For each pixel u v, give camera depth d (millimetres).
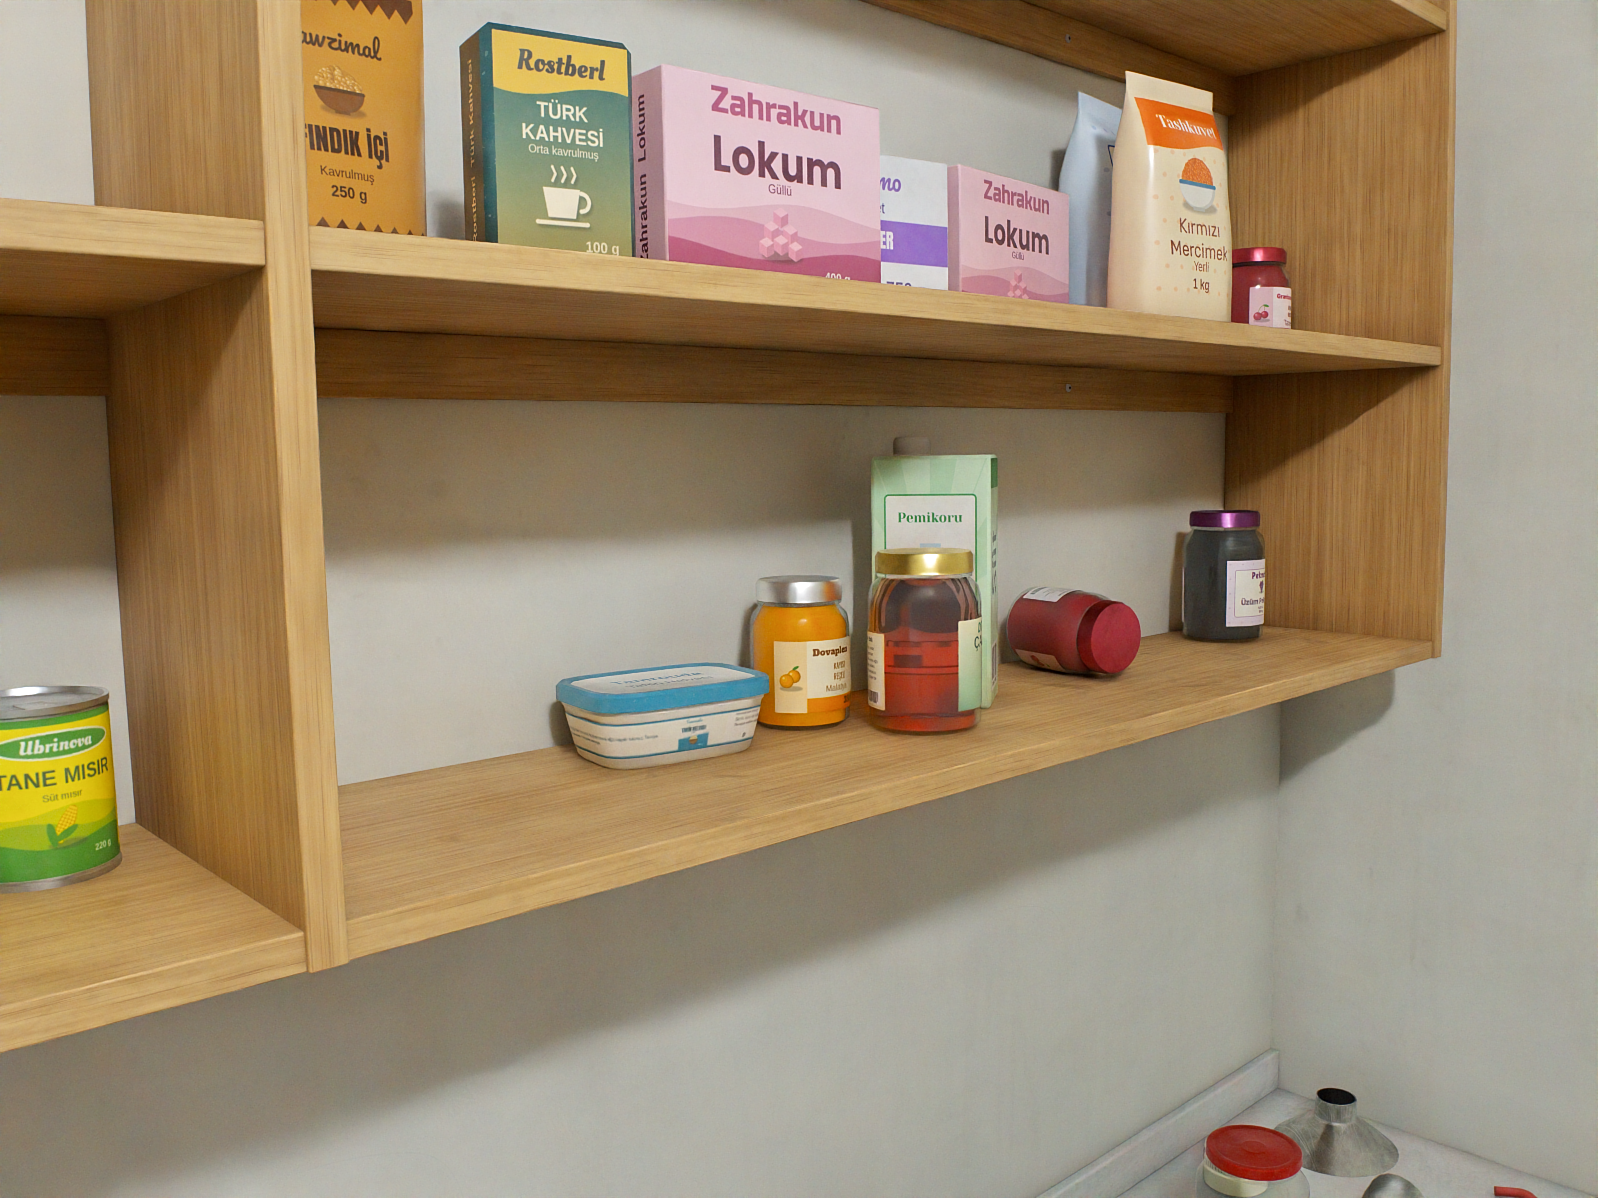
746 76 979
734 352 974
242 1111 776
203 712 620
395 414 812
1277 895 1625
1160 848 1439
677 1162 1007
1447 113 1258
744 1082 1048
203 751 625
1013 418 1216
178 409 611
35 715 599
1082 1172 1367
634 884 961
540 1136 920
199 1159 760
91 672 704
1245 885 1574
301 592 537
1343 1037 1575
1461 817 1452
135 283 558
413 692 834
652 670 911
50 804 606
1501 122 1357
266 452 535
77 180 682
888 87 1079
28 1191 698
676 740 840
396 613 822
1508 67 1347
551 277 609
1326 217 1357
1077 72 1247
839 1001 1115
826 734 928
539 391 866
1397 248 1306
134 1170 735
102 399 699
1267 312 1329
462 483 847
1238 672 1152
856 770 821
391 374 796
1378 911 1531
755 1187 1064
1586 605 1340
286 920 564
